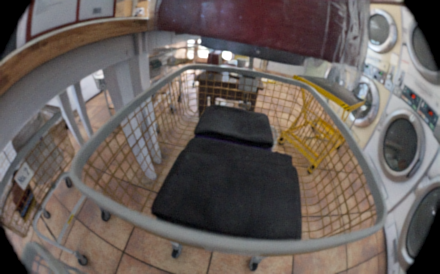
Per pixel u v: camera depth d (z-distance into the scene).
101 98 1.904
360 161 0.228
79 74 0.249
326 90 0.719
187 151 0.416
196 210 0.286
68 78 0.216
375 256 0.339
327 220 0.712
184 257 0.574
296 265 0.518
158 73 1.138
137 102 0.338
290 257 0.564
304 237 0.649
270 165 0.395
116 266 0.440
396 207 0.431
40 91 0.138
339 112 1.685
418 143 0.296
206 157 0.404
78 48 0.209
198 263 0.556
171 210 0.281
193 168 0.373
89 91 1.789
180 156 0.402
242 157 0.421
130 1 2.260
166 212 0.278
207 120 0.584
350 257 0.446
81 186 0.136
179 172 0.359
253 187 0.336
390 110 0.684
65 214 0.548
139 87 0.672
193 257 0.580
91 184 0.801
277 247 0.111
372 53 0.800
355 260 0.409
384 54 0.601
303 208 0.807
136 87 0.674
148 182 0.907
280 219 0.276
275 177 0.364
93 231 0.553
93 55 0.273
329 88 0.785
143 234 0.636
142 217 0.128
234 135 0.507
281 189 0.335
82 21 0.133
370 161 0.952
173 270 0.508
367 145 1.048
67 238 0.428
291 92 2.439
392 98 0.636
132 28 0.276
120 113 0.282
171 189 0.319
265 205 0.301
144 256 0.537
